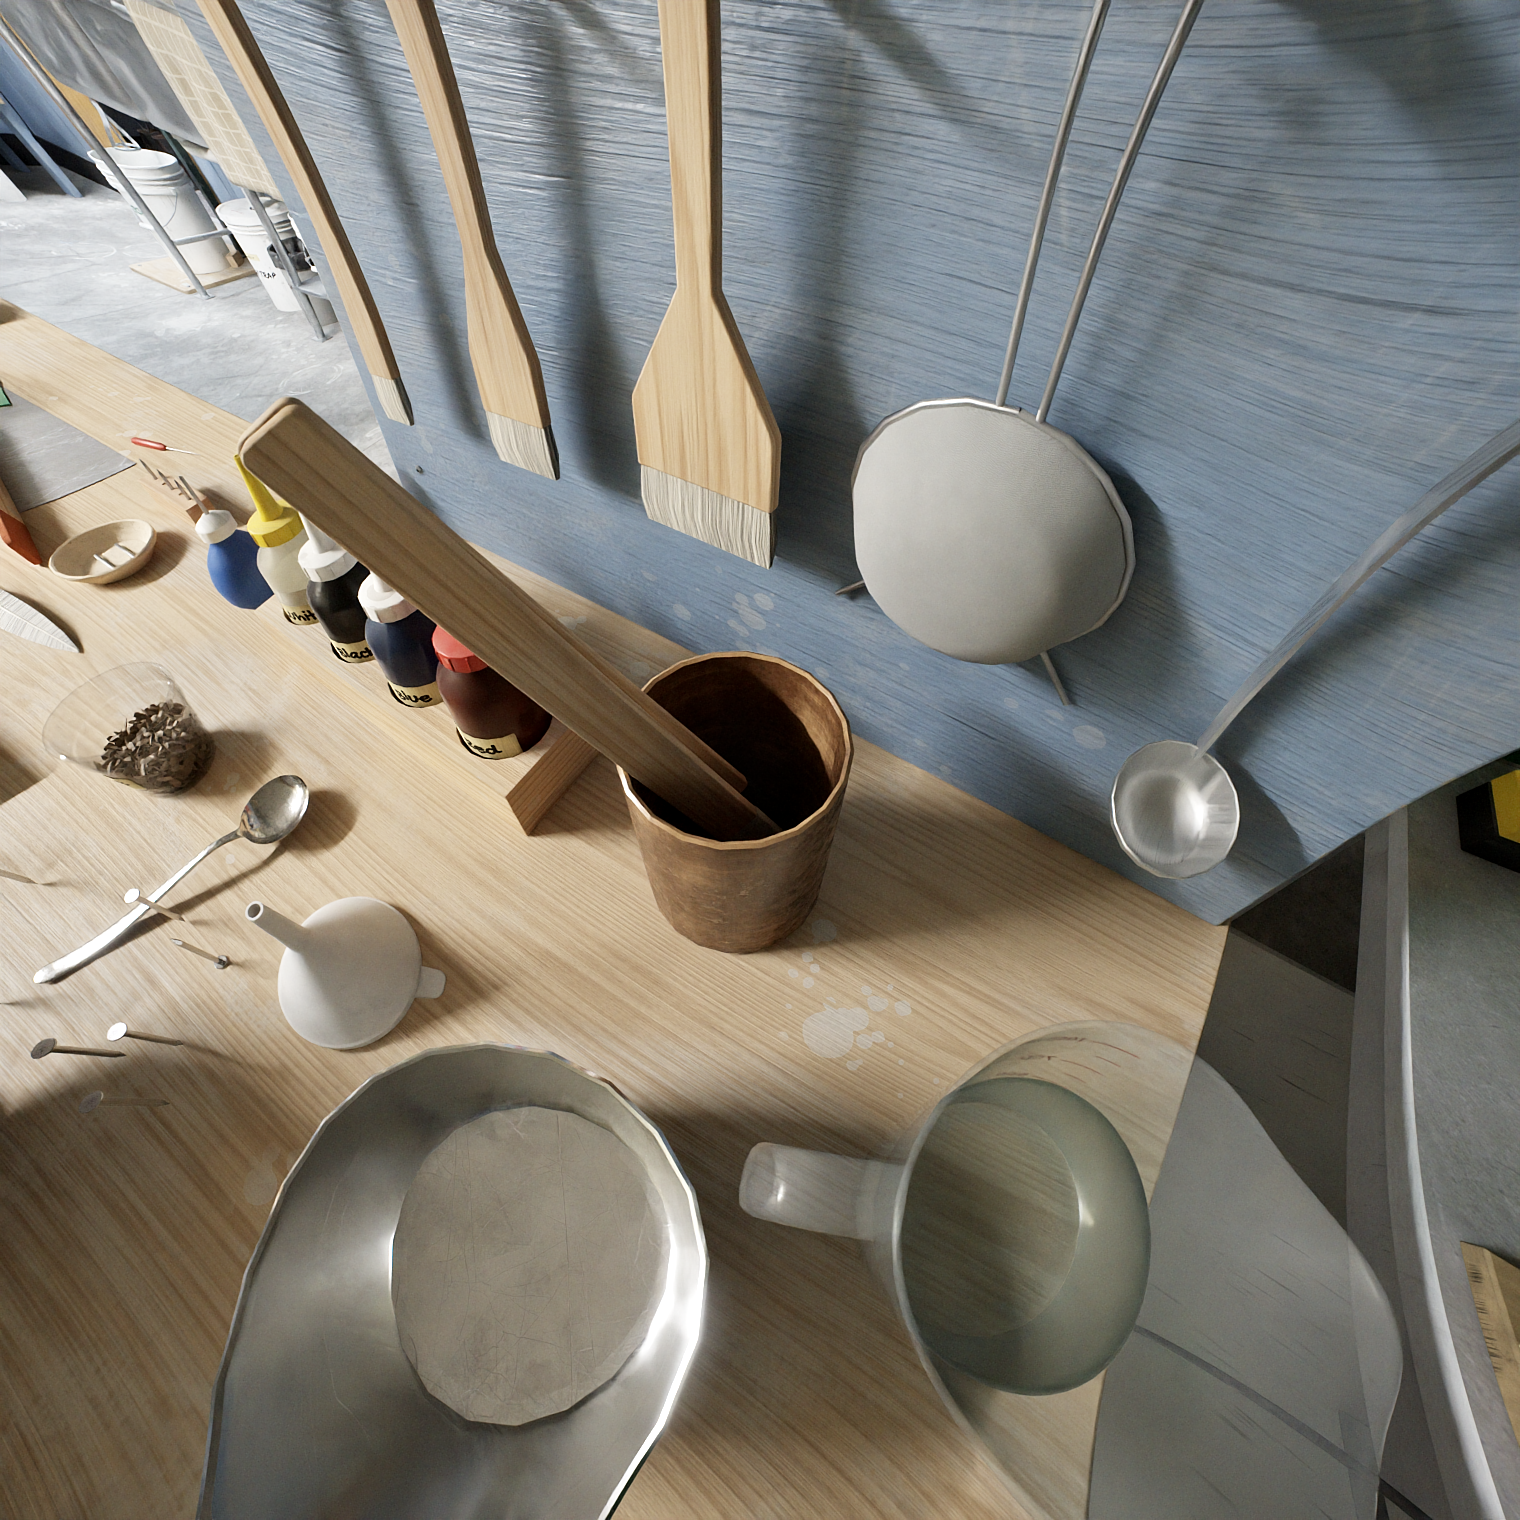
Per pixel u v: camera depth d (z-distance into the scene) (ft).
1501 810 1.671
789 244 0.715
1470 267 0.448
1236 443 0.606
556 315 0.977
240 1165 0.893
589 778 1.309
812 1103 0.999
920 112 0.547
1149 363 0.603
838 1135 0.972
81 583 1.603
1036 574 0.700
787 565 1.130
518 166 0.803
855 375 0.807
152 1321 0.800
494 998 1.071
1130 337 0.595
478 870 1.196
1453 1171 1.287
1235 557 0.691
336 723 1.362
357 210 1.014
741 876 0.856
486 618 0.577
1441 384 0.490
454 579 0.535
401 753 1.326
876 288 0.705
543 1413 0.745
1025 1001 1.089
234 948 1.081
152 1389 0.769
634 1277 0.840
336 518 0.457
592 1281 0.834
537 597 1.571
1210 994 1.087
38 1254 0.839
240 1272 0.824
